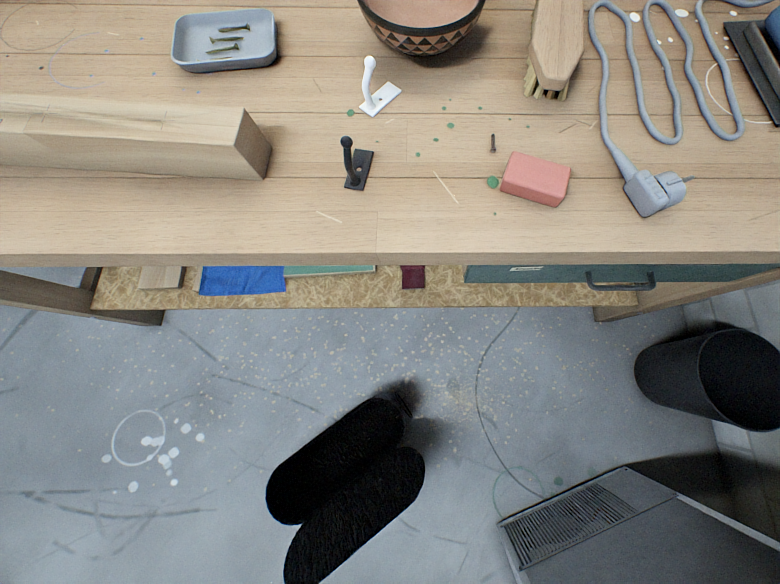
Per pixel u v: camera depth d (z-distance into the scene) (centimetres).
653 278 56.5
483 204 32.4
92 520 96.4
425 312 117.8
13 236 30.3
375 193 32.5
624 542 70.9
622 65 38.5
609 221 32.1
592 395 110.2
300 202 32.0
